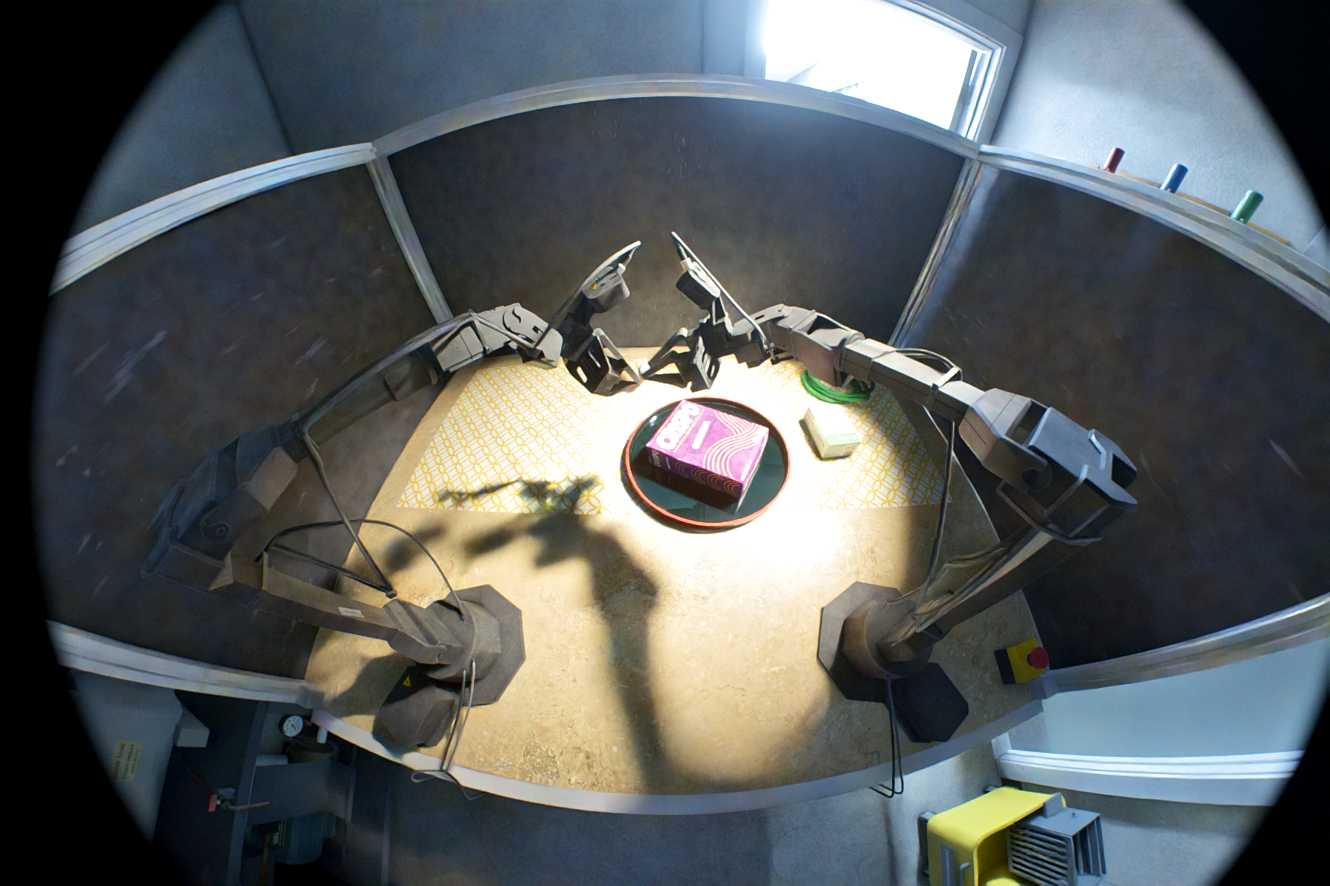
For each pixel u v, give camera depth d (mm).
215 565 76
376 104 480
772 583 505
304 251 304
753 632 454
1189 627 143
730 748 347
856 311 841
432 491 586
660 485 617
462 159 448
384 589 290
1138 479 254
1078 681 282
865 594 481
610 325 871
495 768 299
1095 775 339
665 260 723
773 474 642
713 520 572
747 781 317
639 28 506
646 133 474
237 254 182
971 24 345
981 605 226
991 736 315
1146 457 241
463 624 361
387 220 480
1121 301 248
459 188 499
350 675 330
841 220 627
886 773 310
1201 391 151
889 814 664
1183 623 153
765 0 427
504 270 694
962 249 579
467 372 864
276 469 117
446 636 326
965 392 204
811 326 321
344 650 353
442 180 472
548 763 316
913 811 655
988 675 379
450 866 468
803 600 486
